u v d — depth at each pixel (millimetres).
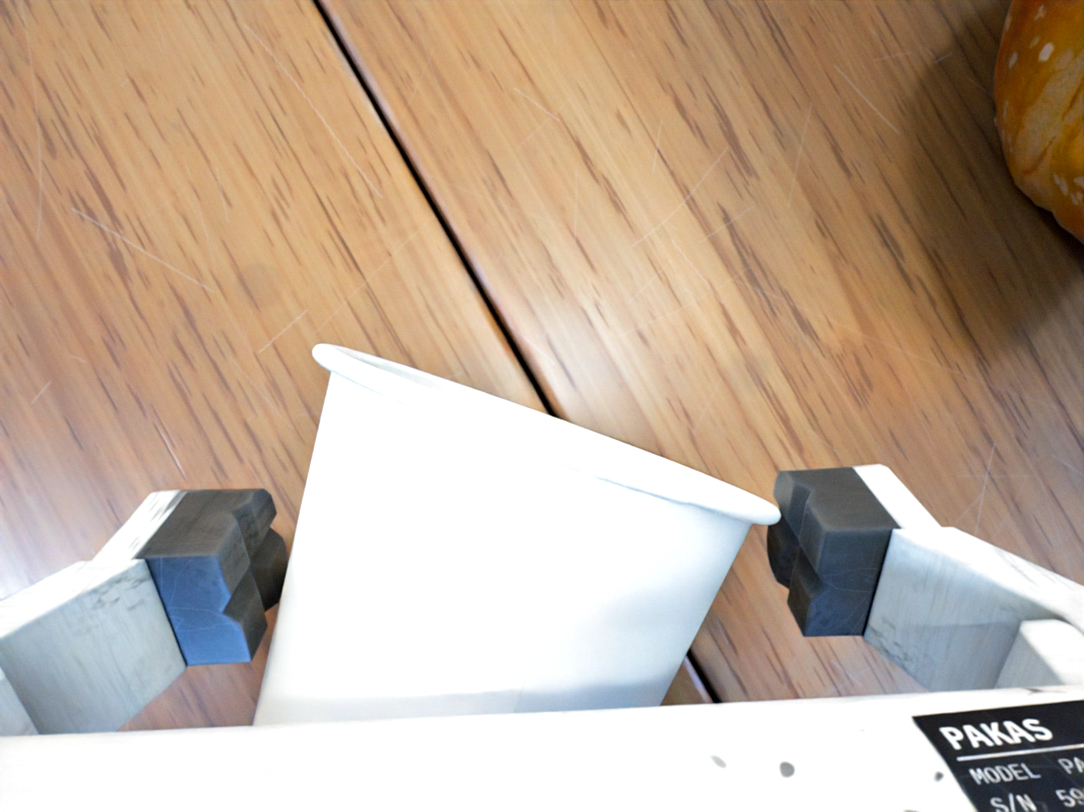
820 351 143
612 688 79
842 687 138
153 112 134
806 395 142
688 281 142
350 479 78
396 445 74
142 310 131
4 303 129
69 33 134
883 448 143
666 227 142
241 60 137
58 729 73
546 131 142
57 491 127
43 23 134
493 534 71
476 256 138
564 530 71
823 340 143
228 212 134
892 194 148
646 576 76
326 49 139
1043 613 69
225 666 127
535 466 70
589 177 142
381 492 75
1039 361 148
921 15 152
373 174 138
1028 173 129
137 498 128
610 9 145
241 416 131
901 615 84
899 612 84
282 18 138
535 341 138
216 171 135
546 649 74
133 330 131
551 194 141
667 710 50
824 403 142
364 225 137
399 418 74
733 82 146
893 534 82
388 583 75
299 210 136
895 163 148
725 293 142
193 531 83
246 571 90
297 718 81
